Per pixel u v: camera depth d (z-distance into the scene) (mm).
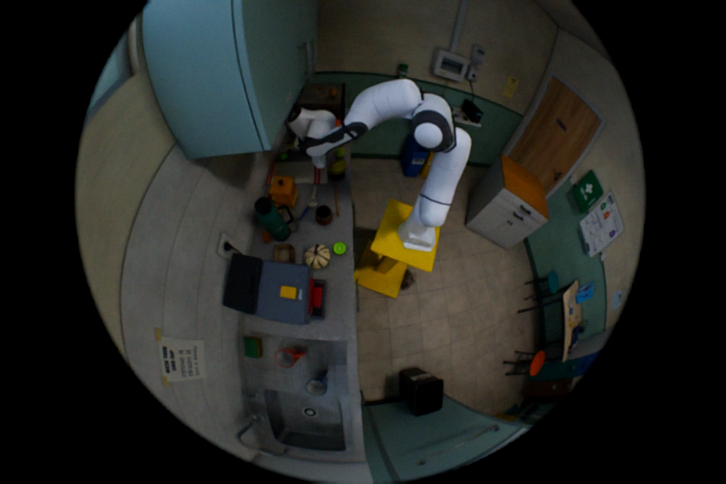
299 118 572
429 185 580
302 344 530
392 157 2466
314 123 579
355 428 280
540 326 1050
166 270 233
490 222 1678
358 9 961
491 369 893
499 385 708
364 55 1348
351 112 478
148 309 123
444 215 579
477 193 1986
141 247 162
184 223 337
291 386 398
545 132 1374
